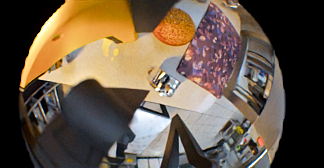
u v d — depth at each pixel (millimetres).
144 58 172
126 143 402
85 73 162
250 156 1510
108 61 161
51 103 594
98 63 157
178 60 182
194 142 61
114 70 176
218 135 2443
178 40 114
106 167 1503
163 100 244
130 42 146
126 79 194
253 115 132
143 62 177
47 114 620
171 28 95
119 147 381
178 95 241
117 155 340
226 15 73
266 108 72
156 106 1176
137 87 210
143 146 570
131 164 1583
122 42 136
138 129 447
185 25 90
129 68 180
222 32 122
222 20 92
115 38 96
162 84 143
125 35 87
